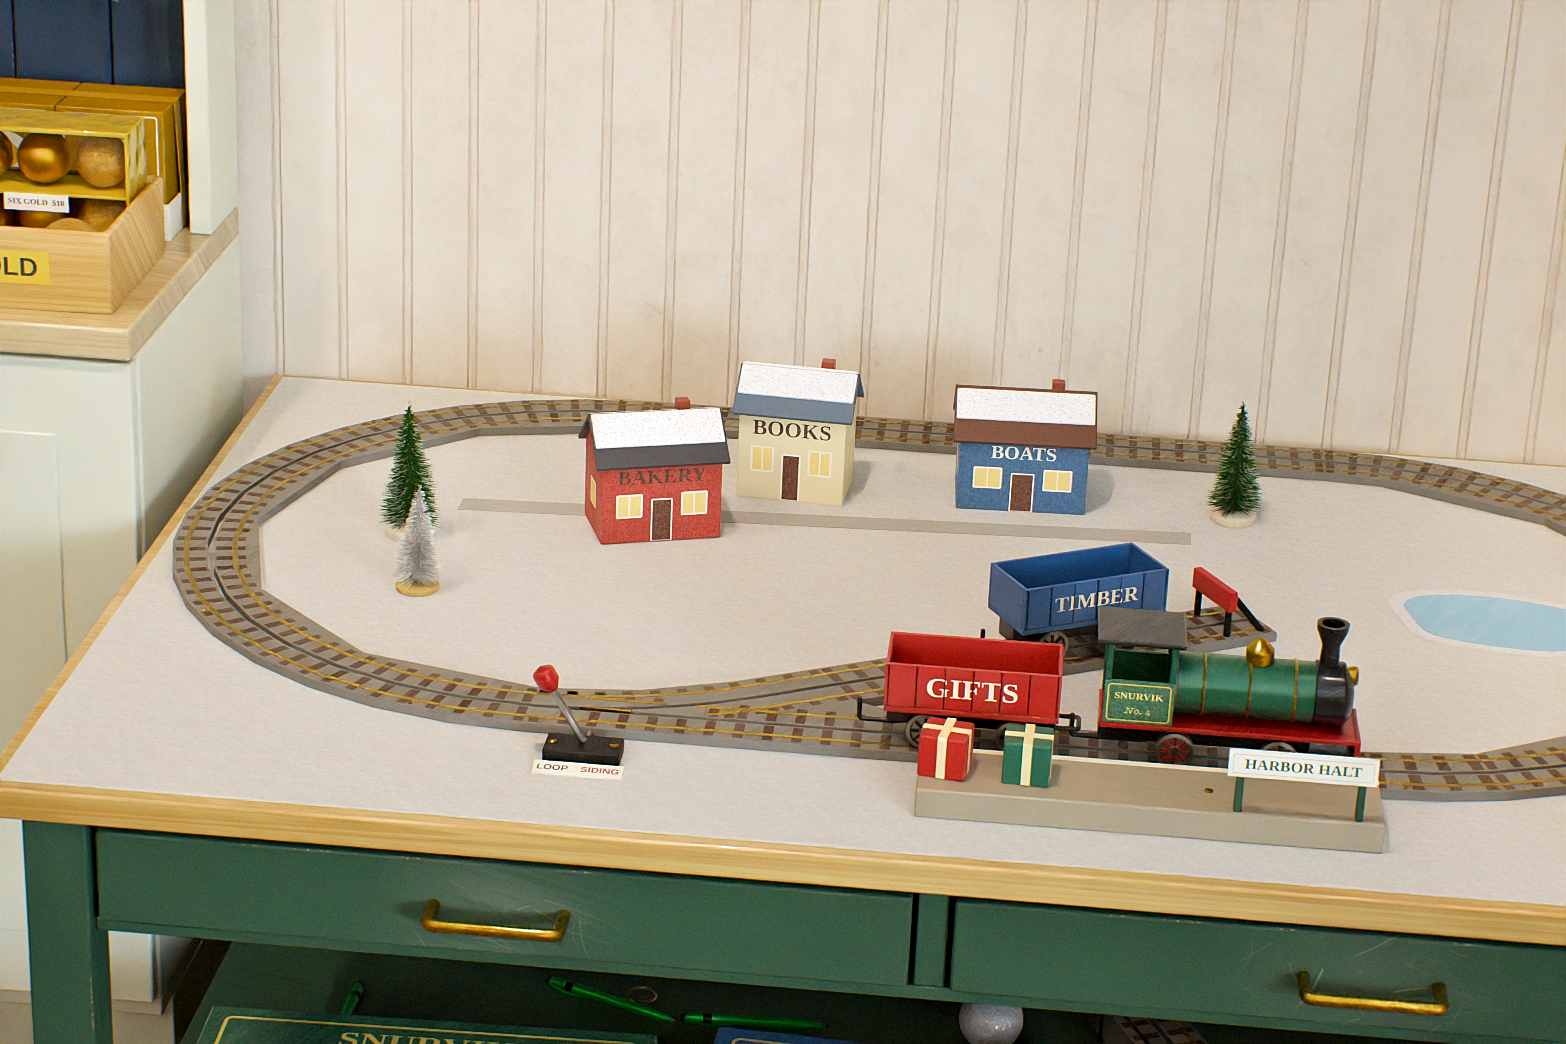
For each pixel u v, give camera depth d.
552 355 3.290
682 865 2.422
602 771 2.508
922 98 3.156
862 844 2.421
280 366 3.324
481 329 3.287
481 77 3.190
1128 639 2.499
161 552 2.878
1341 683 2.506
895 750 2.550
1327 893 2.383
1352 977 2.436
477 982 3.134
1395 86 3.107
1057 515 3.043
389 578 2.844
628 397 3.299
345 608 2.781
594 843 2.422
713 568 2.893
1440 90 3.107
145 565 2.854
